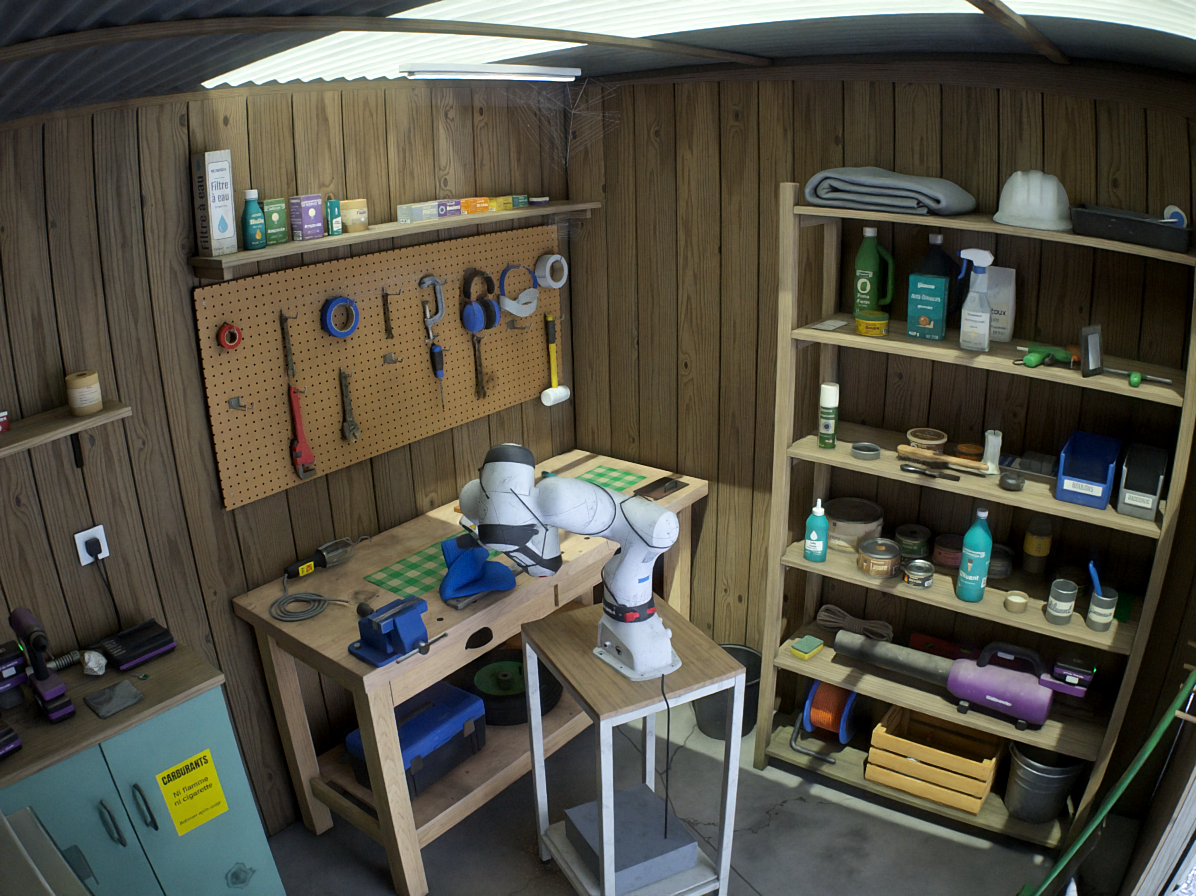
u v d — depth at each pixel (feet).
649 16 5.705
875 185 7.158
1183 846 5.248
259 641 7.957
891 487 8.945
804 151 8.472
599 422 11.136
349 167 7.964
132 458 6.811
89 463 6.491
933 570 7.964
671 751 10.038
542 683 9.507
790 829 8.673
